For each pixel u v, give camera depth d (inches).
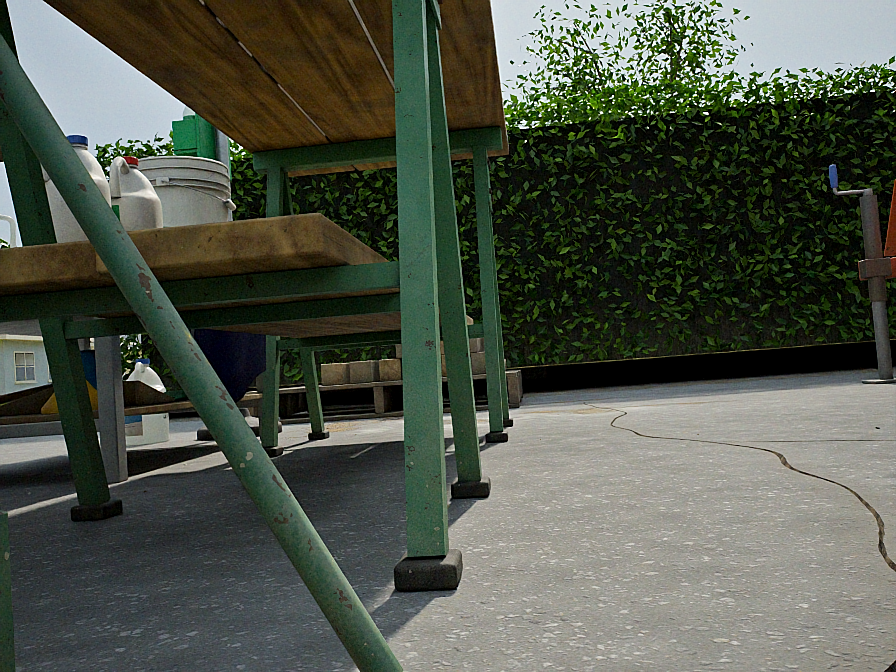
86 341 102.14
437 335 28.54
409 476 26.62
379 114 75.68
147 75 62.14
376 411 128.02
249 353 66.15
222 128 76.29
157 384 109.75
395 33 32.08
